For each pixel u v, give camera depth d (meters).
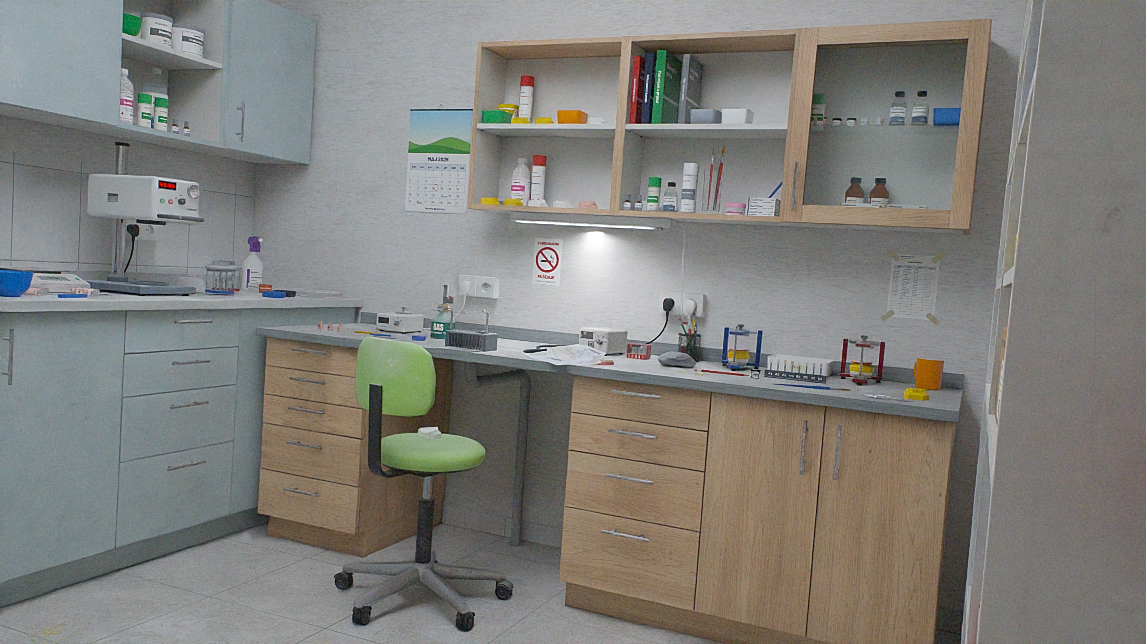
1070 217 0.837
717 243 3.277
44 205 3.238
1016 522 0.862
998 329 1.319
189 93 3.599
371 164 3.883
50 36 2.871
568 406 3.537
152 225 3.609
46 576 2.784
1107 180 0.825
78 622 2.598
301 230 4.047
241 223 4.084
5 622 2.571
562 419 3.550
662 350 3.354
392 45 3.822
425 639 2.631
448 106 3.719
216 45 3.535
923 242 2.995
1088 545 0.839
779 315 3.193
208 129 3.565
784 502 2.605
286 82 3.818
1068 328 0.840
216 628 2.614
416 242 3.802
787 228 3.173
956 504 2.978
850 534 2.533
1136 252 0.817
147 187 3.099
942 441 2.429
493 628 2.743
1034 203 0.848
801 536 2.588
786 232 3.175
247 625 2.647
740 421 2.650
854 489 2.525
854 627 2.536
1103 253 0.827
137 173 3.570
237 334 3.312
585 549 2.865
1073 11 0.832
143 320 2.937
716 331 3.287
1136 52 0.813
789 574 2.605
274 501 3.375
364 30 3.877
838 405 2.506
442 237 3.750
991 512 0.871
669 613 2.820
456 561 3.325
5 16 2.741
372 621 2.733
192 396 3.150
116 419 2.882
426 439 2.923
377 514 3.341
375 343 2.677
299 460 3.322
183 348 3.094
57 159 3.266
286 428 3.343
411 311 3.822
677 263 3.340
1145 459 0.819
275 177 4.098
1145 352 0.817
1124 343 0.823
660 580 2.765
